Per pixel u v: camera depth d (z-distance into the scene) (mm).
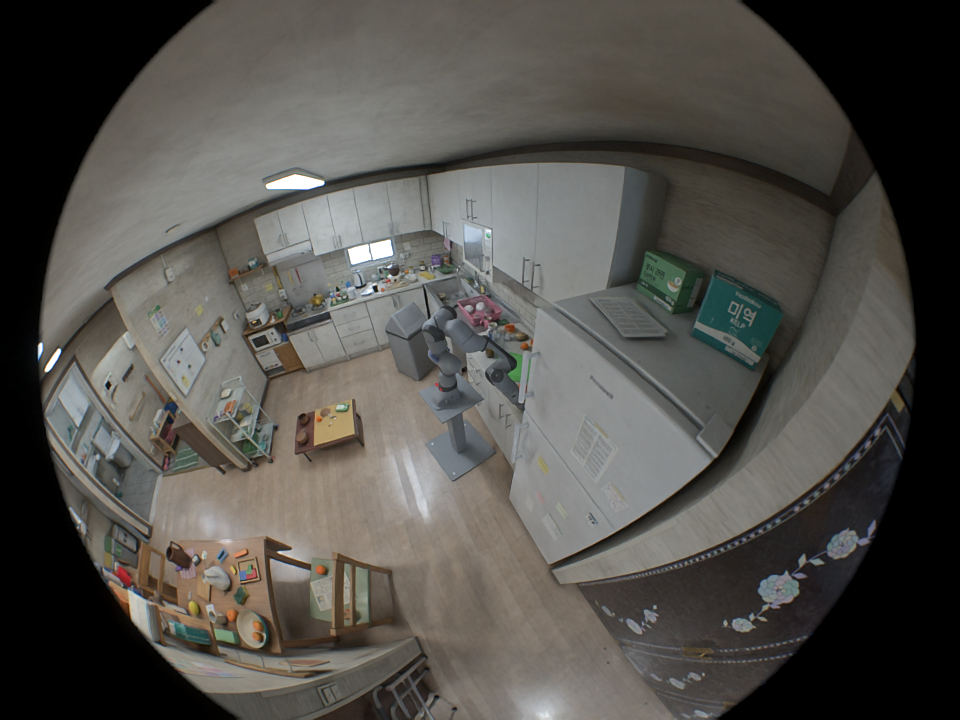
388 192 2495
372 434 2340
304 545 1401
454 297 3140
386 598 1177
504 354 1299
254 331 2511
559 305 757
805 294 346
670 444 407
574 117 568
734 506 255
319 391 2813
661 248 880
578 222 917
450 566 1405
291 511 1618
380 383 2911
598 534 718
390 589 1237
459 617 1099
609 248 824
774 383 416
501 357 1322
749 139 223
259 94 161
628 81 240
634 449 510
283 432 2297
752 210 445
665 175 710
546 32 148
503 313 2404
